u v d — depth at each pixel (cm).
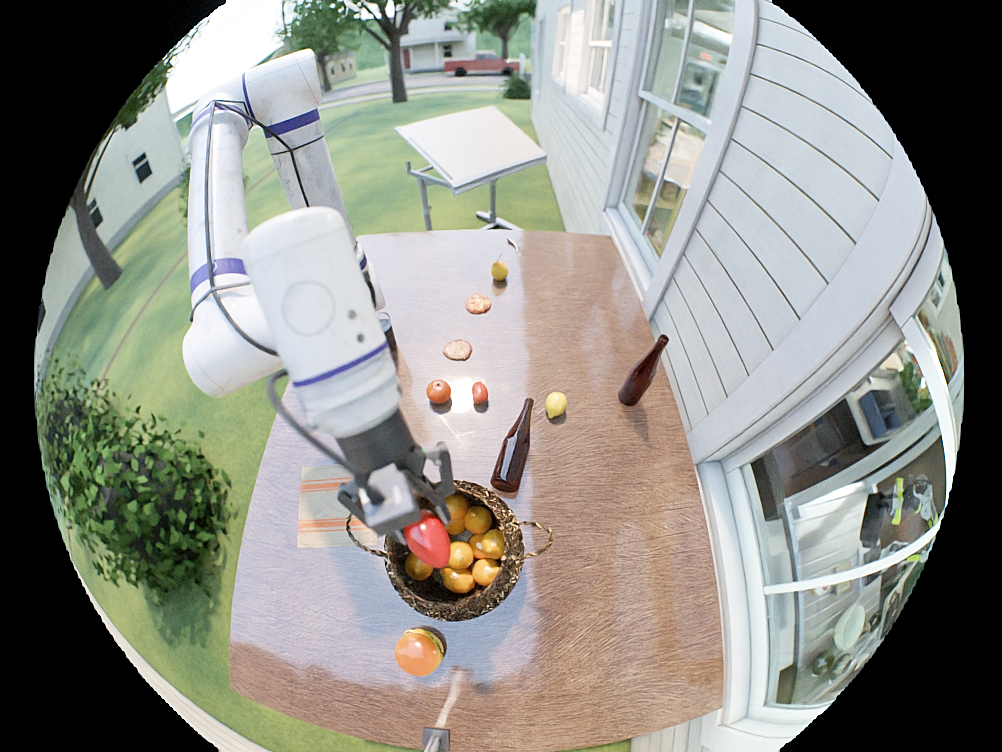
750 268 68.1
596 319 114.8
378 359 27.4
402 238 145.1
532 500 78.7
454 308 116.9
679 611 61.2
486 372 100.8
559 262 134.2
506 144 214.3
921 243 17.7
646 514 75.9
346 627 59.0
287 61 36.0
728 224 74.6
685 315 103.0
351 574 66.5
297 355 23.5
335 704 47.1
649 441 87.8
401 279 126.8
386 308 117.0
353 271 25.4
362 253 80.9
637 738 82.9
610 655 56.6
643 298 133.6
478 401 90.8
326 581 64.9
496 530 64.4
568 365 102.8
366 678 52.3
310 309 22.6
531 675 54.7
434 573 67.9
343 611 61.2
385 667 54.4
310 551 68.7
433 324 112.2
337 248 23.7
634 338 110.1
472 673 54.9
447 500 65.5
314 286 22.4
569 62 231.1
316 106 48.1
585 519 75.8
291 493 76.9
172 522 109.5
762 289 64.4
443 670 55.1
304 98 43.8
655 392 97.3
